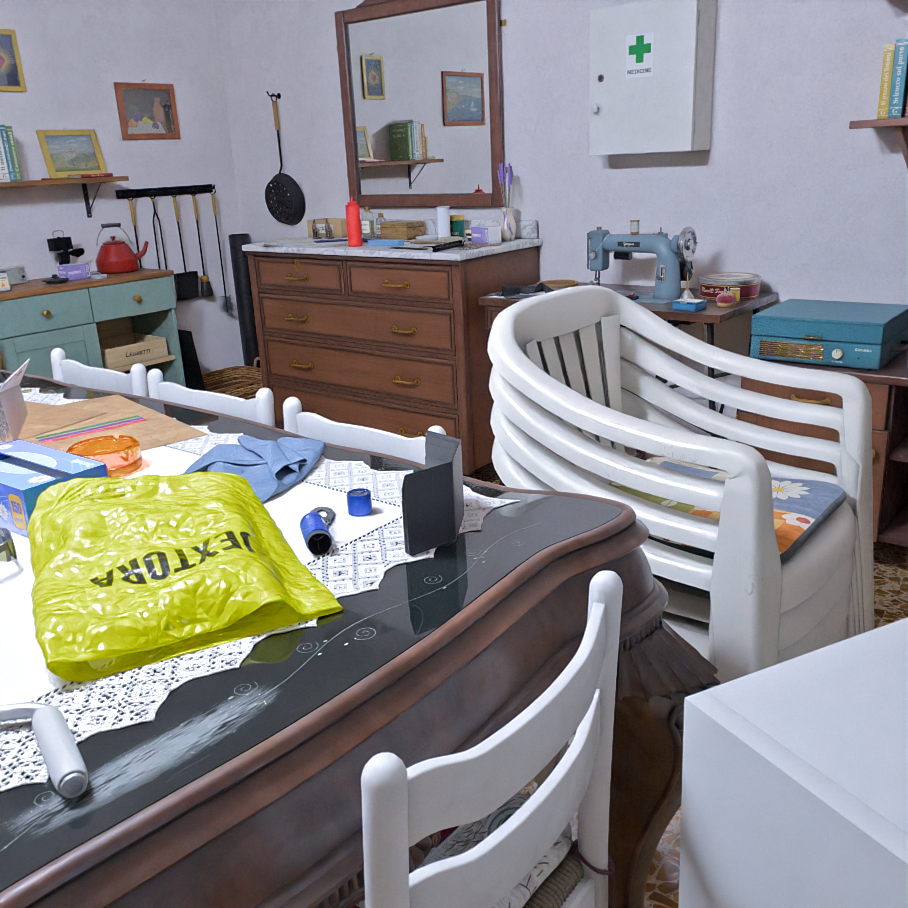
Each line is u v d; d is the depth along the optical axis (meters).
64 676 0.857
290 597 0.968
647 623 1.160
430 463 1.228
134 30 4.091
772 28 2.830
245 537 1.041
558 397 1.443
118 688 0.846
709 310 2.773
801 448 1.691
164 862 0.671
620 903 1.331
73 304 3.678
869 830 0.682
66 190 3.964
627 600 1.156
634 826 1.261
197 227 4.437
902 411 2.596
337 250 3.541
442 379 3.400
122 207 4.175
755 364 1.711
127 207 4.194
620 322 1.832
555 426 1.480
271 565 1.016
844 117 2.768
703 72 2.916
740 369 1.722
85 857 0.645
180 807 0.692
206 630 0.913
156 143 4.256
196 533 1.057
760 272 3.051
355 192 4.072
